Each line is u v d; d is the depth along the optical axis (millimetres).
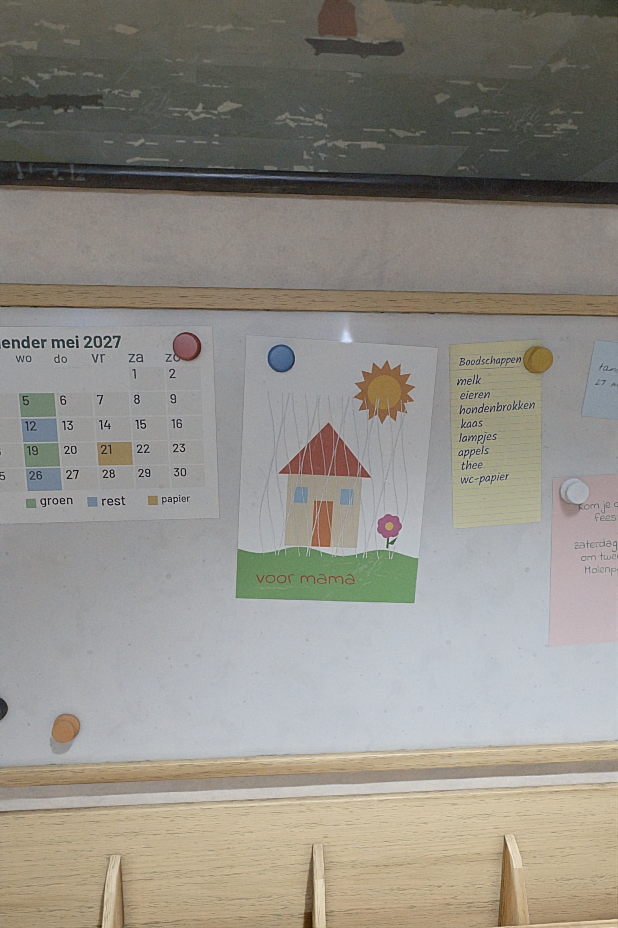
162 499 660
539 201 646
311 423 659
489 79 613
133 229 622
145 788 729
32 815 710
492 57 610
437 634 713
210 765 708
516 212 650
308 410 656
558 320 662
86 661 685
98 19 577
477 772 761
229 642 694
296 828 740
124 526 662
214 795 737
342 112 608
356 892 763
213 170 598
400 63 604
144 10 579
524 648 725
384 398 660
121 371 634
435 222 645
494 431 676
